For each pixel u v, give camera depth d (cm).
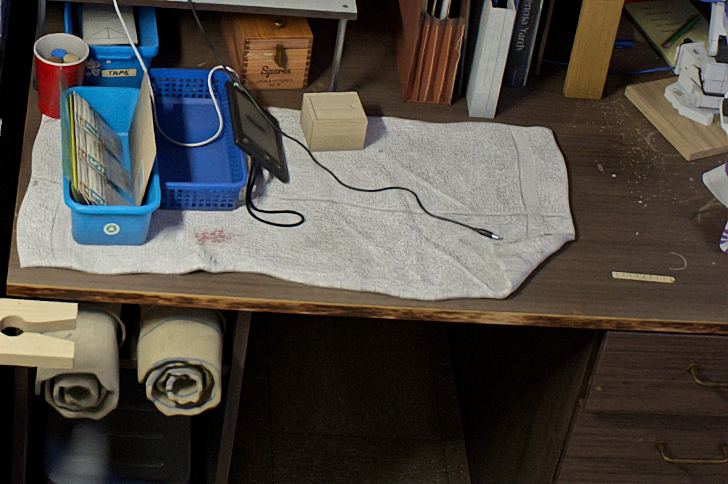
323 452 310.2
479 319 230.6
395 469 307.2
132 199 245.0
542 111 266.5
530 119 264.7
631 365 233.7
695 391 235.9
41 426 299.4
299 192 247.6
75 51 259.6
